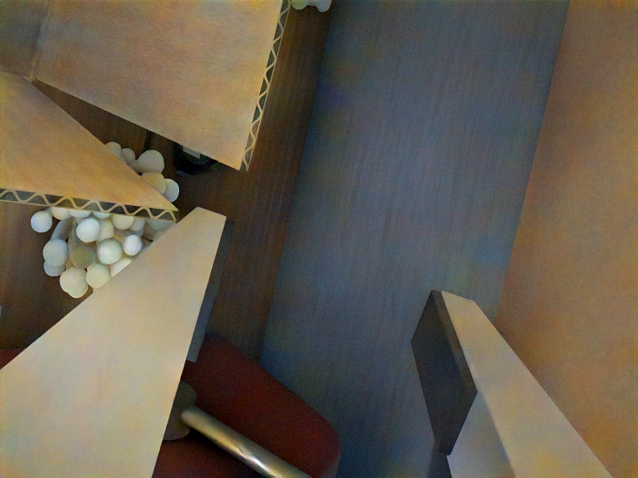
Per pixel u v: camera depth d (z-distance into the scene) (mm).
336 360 653
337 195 674
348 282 652
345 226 662
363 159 653
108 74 266
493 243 540
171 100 234
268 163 688
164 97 238
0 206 565
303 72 690
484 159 554
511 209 531
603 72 298
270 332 727
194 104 225
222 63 218
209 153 217
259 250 701
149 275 114
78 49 286
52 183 191
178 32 237
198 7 231
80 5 290
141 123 245
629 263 278
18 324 590
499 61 552
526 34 536
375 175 640
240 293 698
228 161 210
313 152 706
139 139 616
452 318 129
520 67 538
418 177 602
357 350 634
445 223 576
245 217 685
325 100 701
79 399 82
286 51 676
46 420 77
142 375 89
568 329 295
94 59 275
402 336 597
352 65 677
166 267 118
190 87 228
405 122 619
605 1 303
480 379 110
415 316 589
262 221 696
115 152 526
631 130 283
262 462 458
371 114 651
